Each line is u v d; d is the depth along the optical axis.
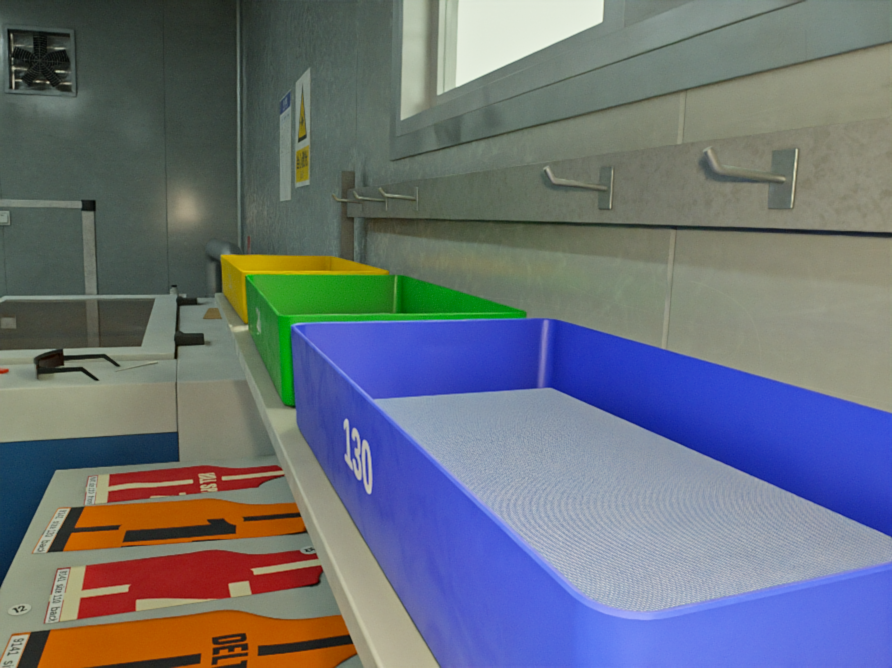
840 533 0.316
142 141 4.537
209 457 1.687
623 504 0.345
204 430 1.673
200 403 1.660
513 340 0.646
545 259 0.822
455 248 1.090
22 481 1.557
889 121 0.368
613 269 0.693
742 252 0.531
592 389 0.591
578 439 0.448
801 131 0.423
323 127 2.051
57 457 1.573
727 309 0.548
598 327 0.721
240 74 4.654
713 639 0.165
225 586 1.064
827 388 0.462
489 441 0.439
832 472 0.373
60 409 1.560
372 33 1.516
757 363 0.520
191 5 4.499
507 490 0.359
